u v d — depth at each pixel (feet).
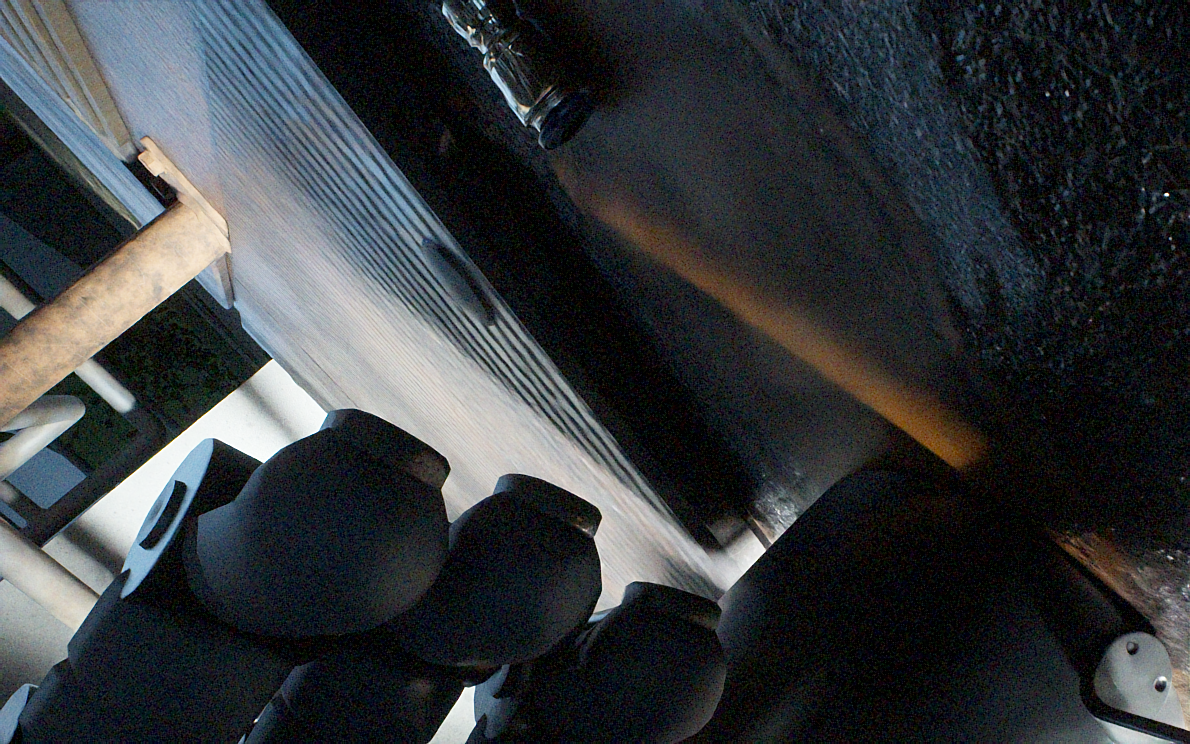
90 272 2.216
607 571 1.410
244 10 0.656
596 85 0.490
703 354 0.658
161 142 2.005
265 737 0.228
